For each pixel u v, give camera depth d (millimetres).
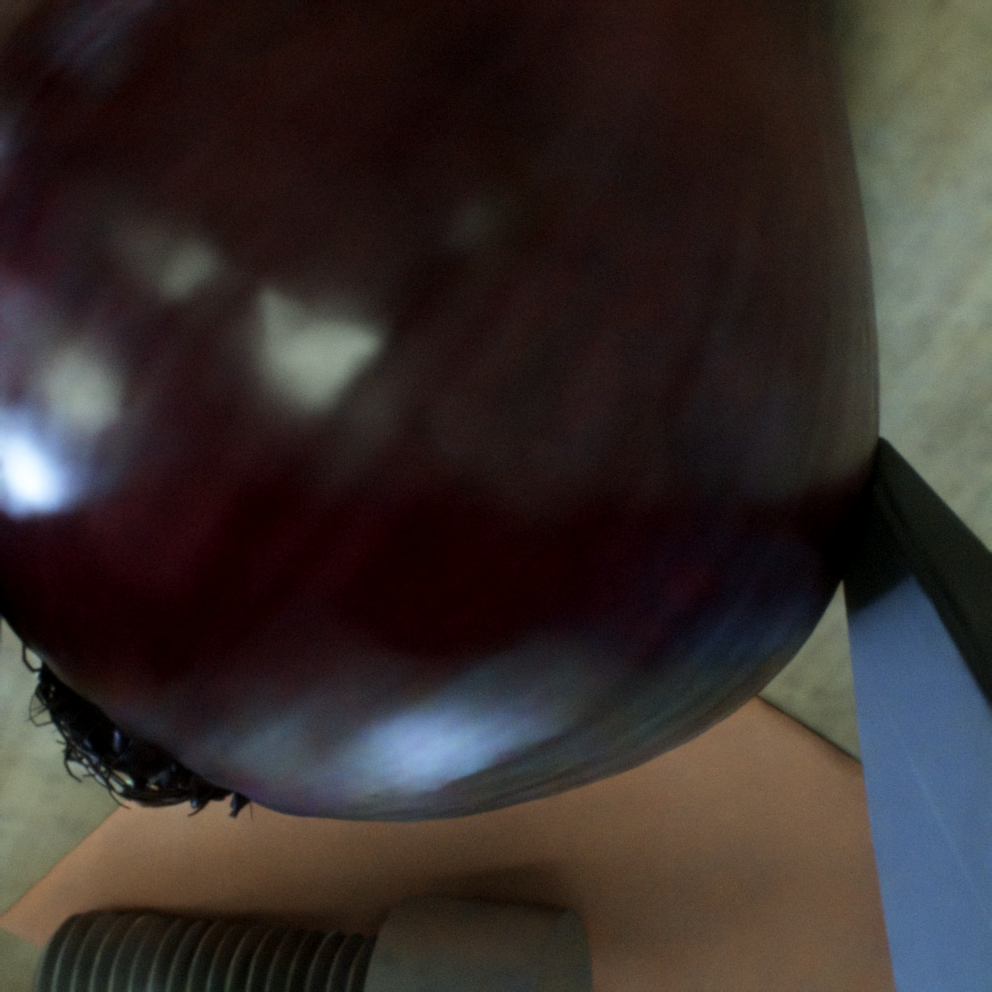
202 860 257
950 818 133
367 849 252
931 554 139
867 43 177
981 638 128
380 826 249
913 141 182
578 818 244
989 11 174
